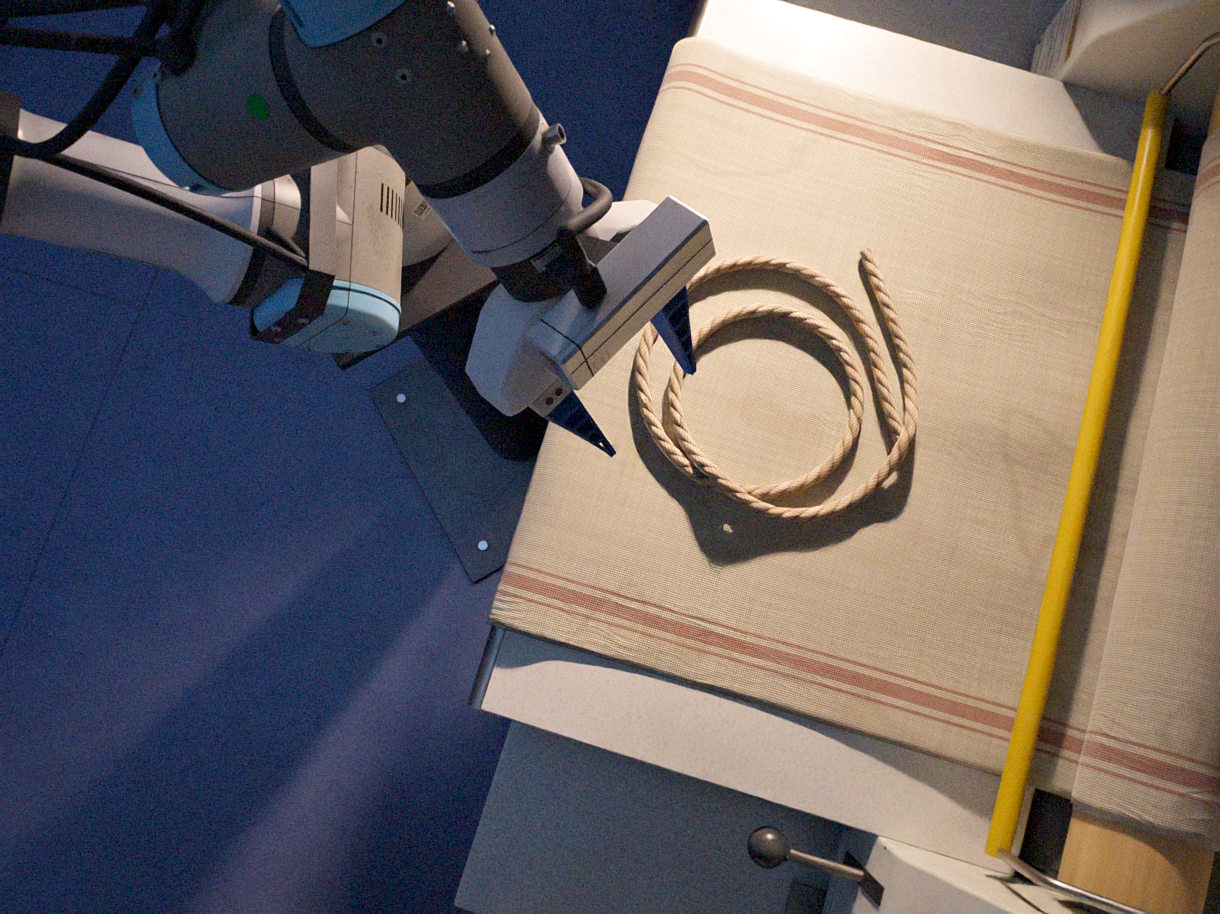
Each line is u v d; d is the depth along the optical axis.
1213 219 0.665
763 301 0.748
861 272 0.753
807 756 0.685
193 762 1.548
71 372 1.672
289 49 0.326
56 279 1.704
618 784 0.780
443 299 0.718
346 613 1.594
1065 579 0.662
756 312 0.736
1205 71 0.722
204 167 0.371
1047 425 0.720
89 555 1.611
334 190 0.519
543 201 0.373
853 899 0.683
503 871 0.767
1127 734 0.590
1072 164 0.765
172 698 1.567
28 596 1.598
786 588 0.706
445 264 0.724
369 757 1.551
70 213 0.446
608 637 0.699
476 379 0.438
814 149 0.772
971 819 0.676
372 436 1.651
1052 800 0.684
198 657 1.580
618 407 0.729
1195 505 0.607
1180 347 0.656
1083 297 0.745
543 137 0.366
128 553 1.612
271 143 0.353
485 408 1.228
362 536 1.618
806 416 0.731
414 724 1.561
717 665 0.696
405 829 1.530
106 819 1.530
